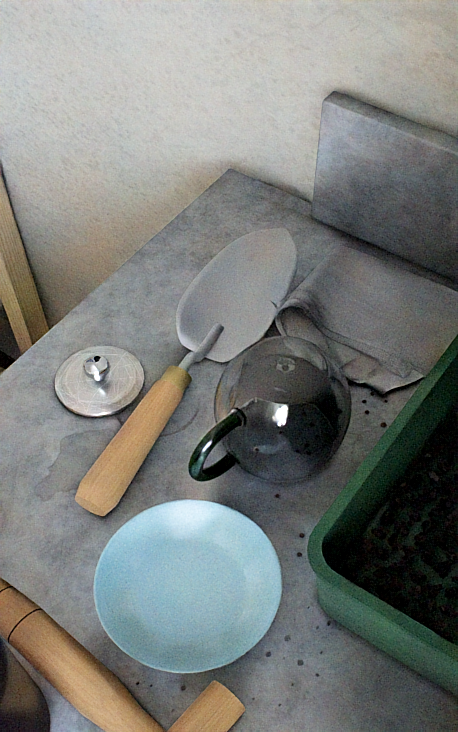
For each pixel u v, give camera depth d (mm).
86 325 691
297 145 764
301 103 726
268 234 731
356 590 468
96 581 538
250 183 793
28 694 441
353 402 644
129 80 835
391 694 515
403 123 642
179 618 540
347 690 517
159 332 686
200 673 524
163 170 907
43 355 673
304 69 698
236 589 551
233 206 774
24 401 646
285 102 736
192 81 784
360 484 507
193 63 767
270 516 587
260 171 818
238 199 780
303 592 554
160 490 600
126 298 708
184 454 617
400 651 505
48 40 864
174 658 518
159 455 617
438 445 606
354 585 469
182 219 765
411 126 640
